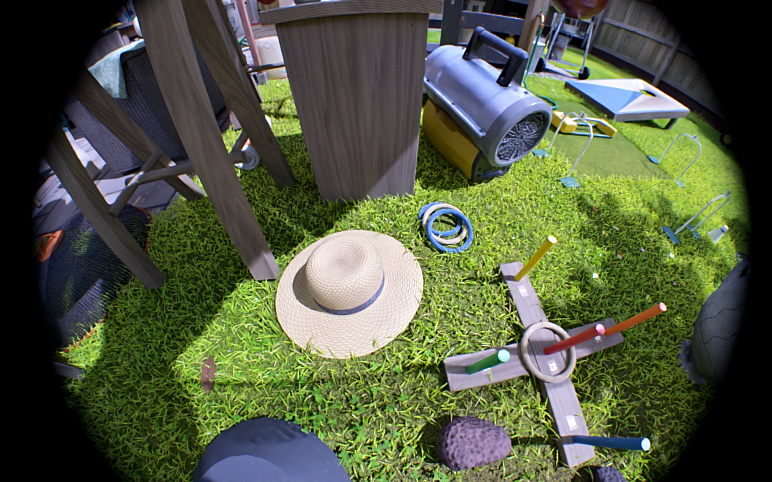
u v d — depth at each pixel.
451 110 0.735
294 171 0.852
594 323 0.486
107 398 0.375
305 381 0.435
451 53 0.684
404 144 0.604
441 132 0.821
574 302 0.545
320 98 0.477
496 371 0.439
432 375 0.460
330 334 0.497
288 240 0.670
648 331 0.481
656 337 0.469
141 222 0.724
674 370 0.400
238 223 0.454
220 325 0.515
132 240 0.465
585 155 0.976
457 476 0.332
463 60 0.662
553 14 4.238
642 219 0.714
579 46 3.883
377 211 0.729
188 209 0.716
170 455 0.334
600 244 0.650
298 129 1.077
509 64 0.545
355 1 0.322
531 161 0.916
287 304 0.533
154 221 0.728
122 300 0.538
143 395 0.378
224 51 0.361
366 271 0.462
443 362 0.459
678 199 0.806
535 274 0.598
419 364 0.474
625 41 2.629
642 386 0.404
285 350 0.488
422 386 0.448
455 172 0.855
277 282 0.589
